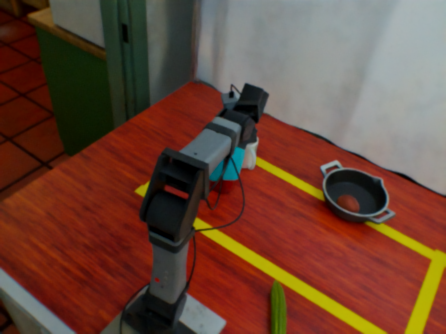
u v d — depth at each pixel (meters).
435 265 1.162
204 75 1.718
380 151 1.418
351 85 1.357
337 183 1.351
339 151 1.487
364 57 1.278
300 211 1.261
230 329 0.973
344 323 1.011
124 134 1.445
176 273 0.777
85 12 1.806
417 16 1.133
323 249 1.166
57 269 1.044
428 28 1.135
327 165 1.332
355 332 0.997
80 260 1.069
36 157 2.613
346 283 1.093
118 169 1.319
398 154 1.388
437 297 1.088
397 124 1.330
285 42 1.403
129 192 1.253
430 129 1.292
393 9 1.151
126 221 1.173
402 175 1.569
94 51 1.893
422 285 1.110
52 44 2.075
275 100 1.556
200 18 1.561
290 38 1.382
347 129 1.444
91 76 2.024
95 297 1.000
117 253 1.094
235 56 1.557
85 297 0.997
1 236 1.099
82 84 2.109
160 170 0.681
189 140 1.454
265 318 1.001
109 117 2.126
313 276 1.099
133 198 1.237
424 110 1.261
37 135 2.757
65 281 1.023
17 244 1.086
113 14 1.629
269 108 1.596
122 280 1.039
